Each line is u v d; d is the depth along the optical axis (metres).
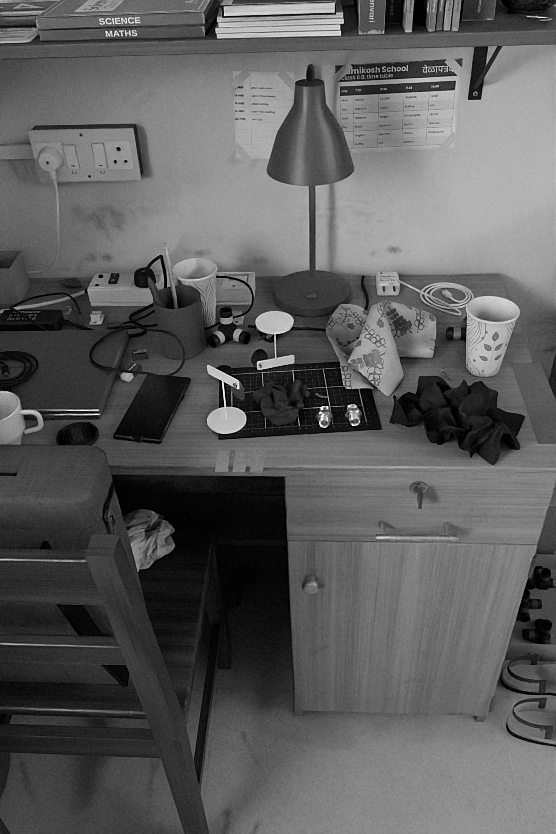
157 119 1.274
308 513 1.088
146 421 1.080
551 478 0.997
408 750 1.443
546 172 1.296
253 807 1.370
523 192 1.322
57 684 1.090
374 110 1.244
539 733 1.440
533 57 1.179
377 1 0.954
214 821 1.353
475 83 1.204
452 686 1.371
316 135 1.038
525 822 1.332
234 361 1.210
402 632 1.269
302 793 1.386
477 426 1.026
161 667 0.902
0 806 1.388
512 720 1.456
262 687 1.560
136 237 1.420
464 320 1.248
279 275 1.457
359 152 1.291
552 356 1.544
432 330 1.206
